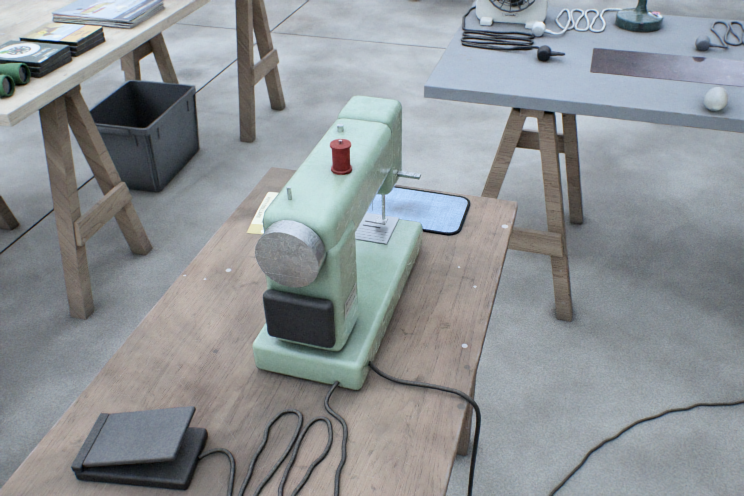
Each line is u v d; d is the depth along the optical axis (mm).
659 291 2307
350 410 995
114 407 1006
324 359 998
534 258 2461
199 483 901
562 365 2044
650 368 2029
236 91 3657
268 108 3484
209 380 1046
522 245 2061
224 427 974
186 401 1013
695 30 2119
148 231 2629
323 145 1027
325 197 912
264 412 995
